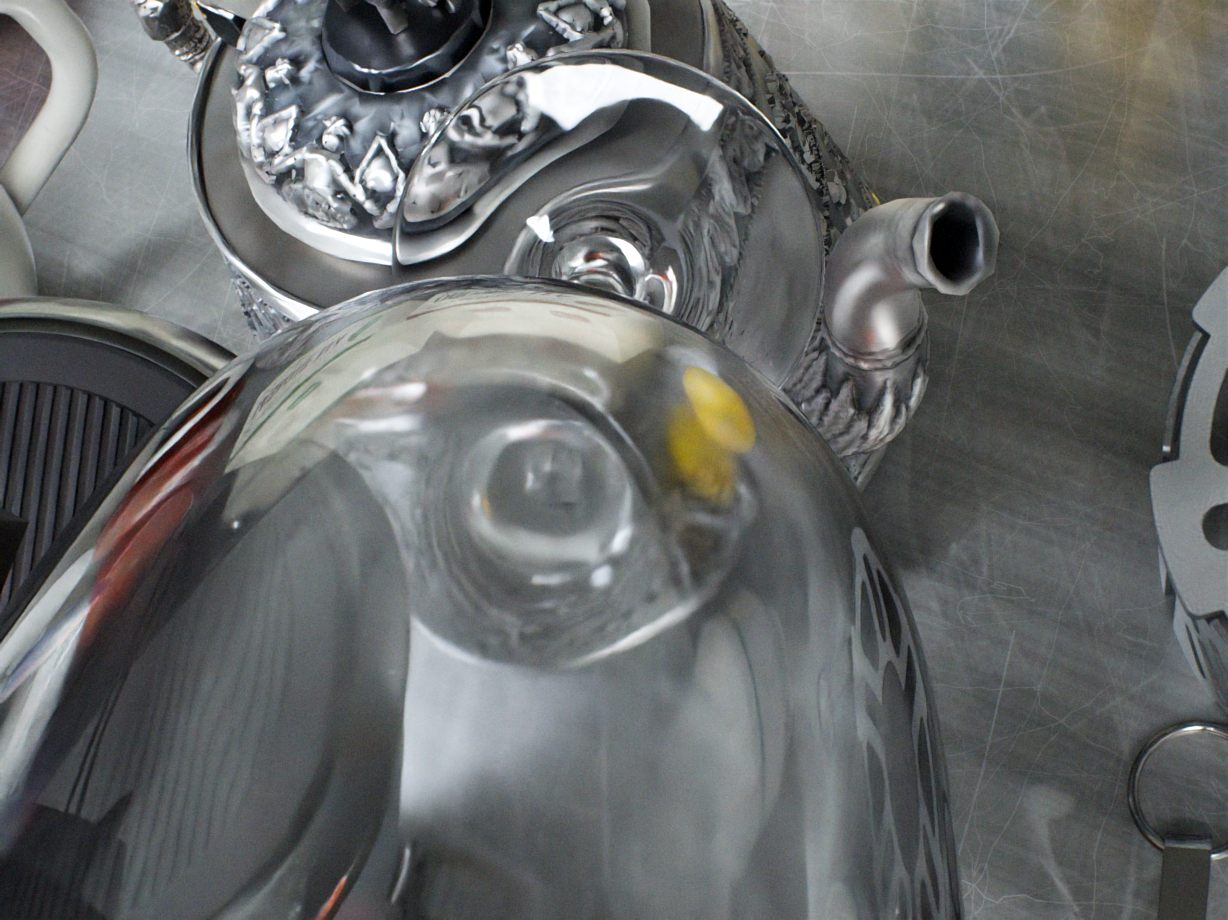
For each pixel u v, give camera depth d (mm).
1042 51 451
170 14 382
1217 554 348
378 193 295
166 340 194
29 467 184
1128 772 378
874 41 464
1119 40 447
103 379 189
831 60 465
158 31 384
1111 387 413
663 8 314
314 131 300
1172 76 440
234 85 313
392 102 297
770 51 471
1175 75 440
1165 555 351
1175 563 350
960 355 425
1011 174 440
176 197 500
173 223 496
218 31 331
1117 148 436
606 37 297
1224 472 354
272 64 308
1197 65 439
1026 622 397
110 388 189
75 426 187
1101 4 453
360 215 298
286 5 312
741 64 322
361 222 300
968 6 462
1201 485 355
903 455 419
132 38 528
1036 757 385
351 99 299
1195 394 362
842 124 457
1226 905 362
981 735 389
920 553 409
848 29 468
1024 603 398
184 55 393
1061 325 422
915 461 418
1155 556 395
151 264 493
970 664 396
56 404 187
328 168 296
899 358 291
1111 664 388
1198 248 421
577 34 295
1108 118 440
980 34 458
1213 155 429
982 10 460
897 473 418
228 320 479
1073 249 428
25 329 191
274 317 320
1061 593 397
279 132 302
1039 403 416
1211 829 369
